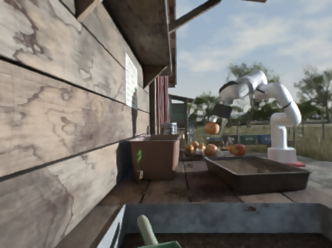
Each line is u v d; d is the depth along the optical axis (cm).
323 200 63.0
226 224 61.4
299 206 60.8
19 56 32.3
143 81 156.1
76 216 49.5
